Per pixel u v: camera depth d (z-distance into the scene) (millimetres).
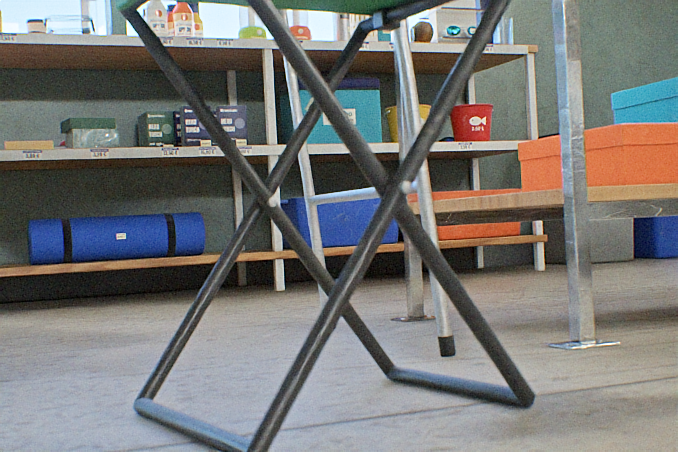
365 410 963
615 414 881
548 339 1439
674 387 999
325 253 2957
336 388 1103
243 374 1248
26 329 2059
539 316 1774
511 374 913
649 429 814
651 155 1525
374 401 1009
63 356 1544
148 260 2754
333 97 823
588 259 1341
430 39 3194
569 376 1101
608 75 3899
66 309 2594
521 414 904
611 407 914
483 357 1288
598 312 1790
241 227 1064
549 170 1698
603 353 1267
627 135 1506
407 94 1292
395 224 3102
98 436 905
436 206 1708
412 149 844
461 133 3269
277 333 1719
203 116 1021
